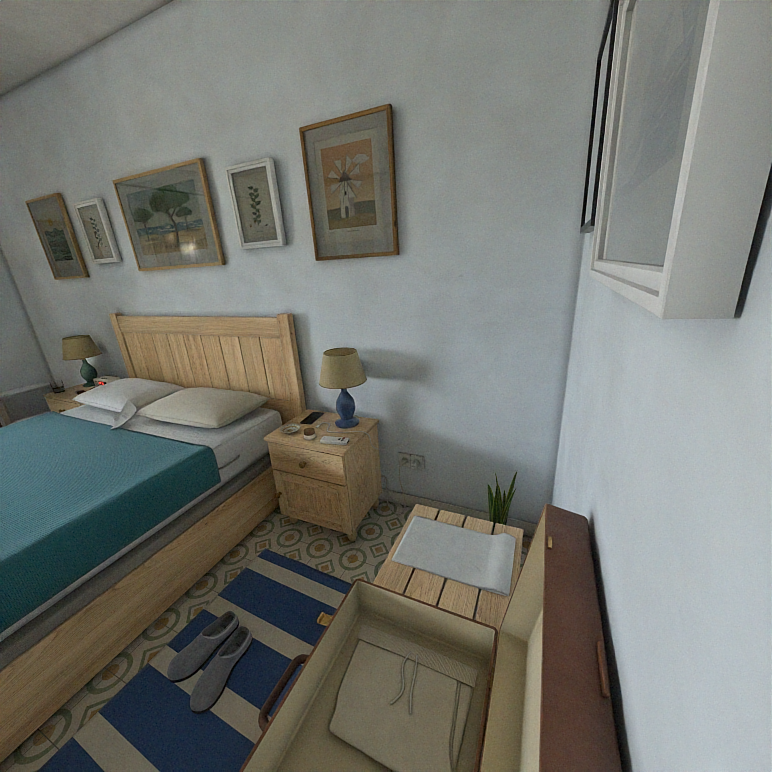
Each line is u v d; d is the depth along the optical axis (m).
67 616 1.183
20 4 1.640
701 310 0.214
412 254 1.597
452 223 1.484
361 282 1.749
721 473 0.214
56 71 2.131
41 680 1.129
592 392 0.755
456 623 0.846
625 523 0.410
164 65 1.808
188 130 1.877
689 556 0.245
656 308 0.233
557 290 1.403
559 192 1.296
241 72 1.650
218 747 1.073
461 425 1.779
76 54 2.024
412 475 2.014
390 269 1.664
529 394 1.585
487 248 1.459
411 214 1.541
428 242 1.550
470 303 1.561
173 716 1.156
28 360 3.312
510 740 0.614
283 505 1.919
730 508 0.201
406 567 1.120
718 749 0.191
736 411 0.204
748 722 0.169
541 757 0.319
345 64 1.454
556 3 1.136
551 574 0.502
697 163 0.194
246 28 1.573
